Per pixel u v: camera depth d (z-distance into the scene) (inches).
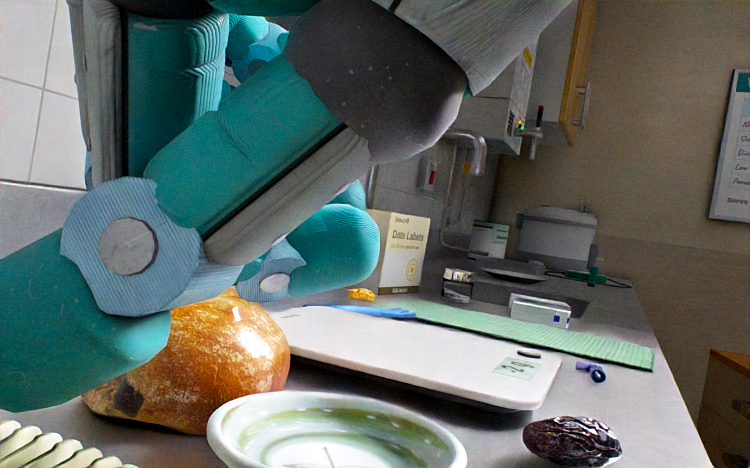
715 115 95.41
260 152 2.64
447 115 2.78
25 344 2.68
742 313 92.81
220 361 10.28
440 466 9.02
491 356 17.28
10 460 4.09
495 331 25.20
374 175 47.95
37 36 23.53
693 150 96.30
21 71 23.15
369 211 33.00
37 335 2.68
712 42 96.04
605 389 18.25
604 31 102.02
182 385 9.97
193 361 10.11
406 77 2.54
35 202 24.07
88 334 2.69
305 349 14.88
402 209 65.06
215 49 2.96
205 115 2.84
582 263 87.59
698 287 95.14
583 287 62.95
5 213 22.98
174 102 2.99
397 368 14.26
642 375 21.24
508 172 106.74
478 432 12.62
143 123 3.04
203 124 2.76
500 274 56.41
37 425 9.79
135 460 9.07
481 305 34.81
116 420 10.46
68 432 9.70
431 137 2.81
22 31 22.94
